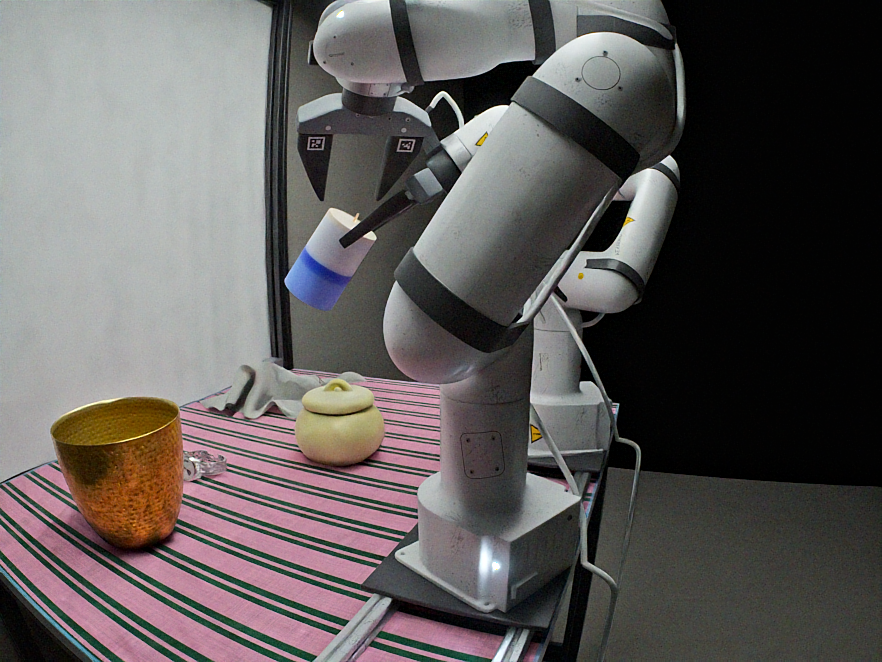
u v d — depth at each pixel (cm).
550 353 76.1
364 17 36.9
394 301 35.9
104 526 49.7
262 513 65.4
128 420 62.3
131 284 90.2
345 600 49.2
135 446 49.1
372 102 49.6
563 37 36.2
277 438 90.5
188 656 38.6
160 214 95.4
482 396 44.6
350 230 64.5
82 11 64.4
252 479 74.7
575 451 76.8
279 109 118.0
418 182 60.8
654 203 68.1
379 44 38.0
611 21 33.3
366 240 67.5
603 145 27.7
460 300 32.8
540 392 78.0
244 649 40.8
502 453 46.0
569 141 28.1
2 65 53.1
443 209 33.1
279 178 122.5
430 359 35.4
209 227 108.8
